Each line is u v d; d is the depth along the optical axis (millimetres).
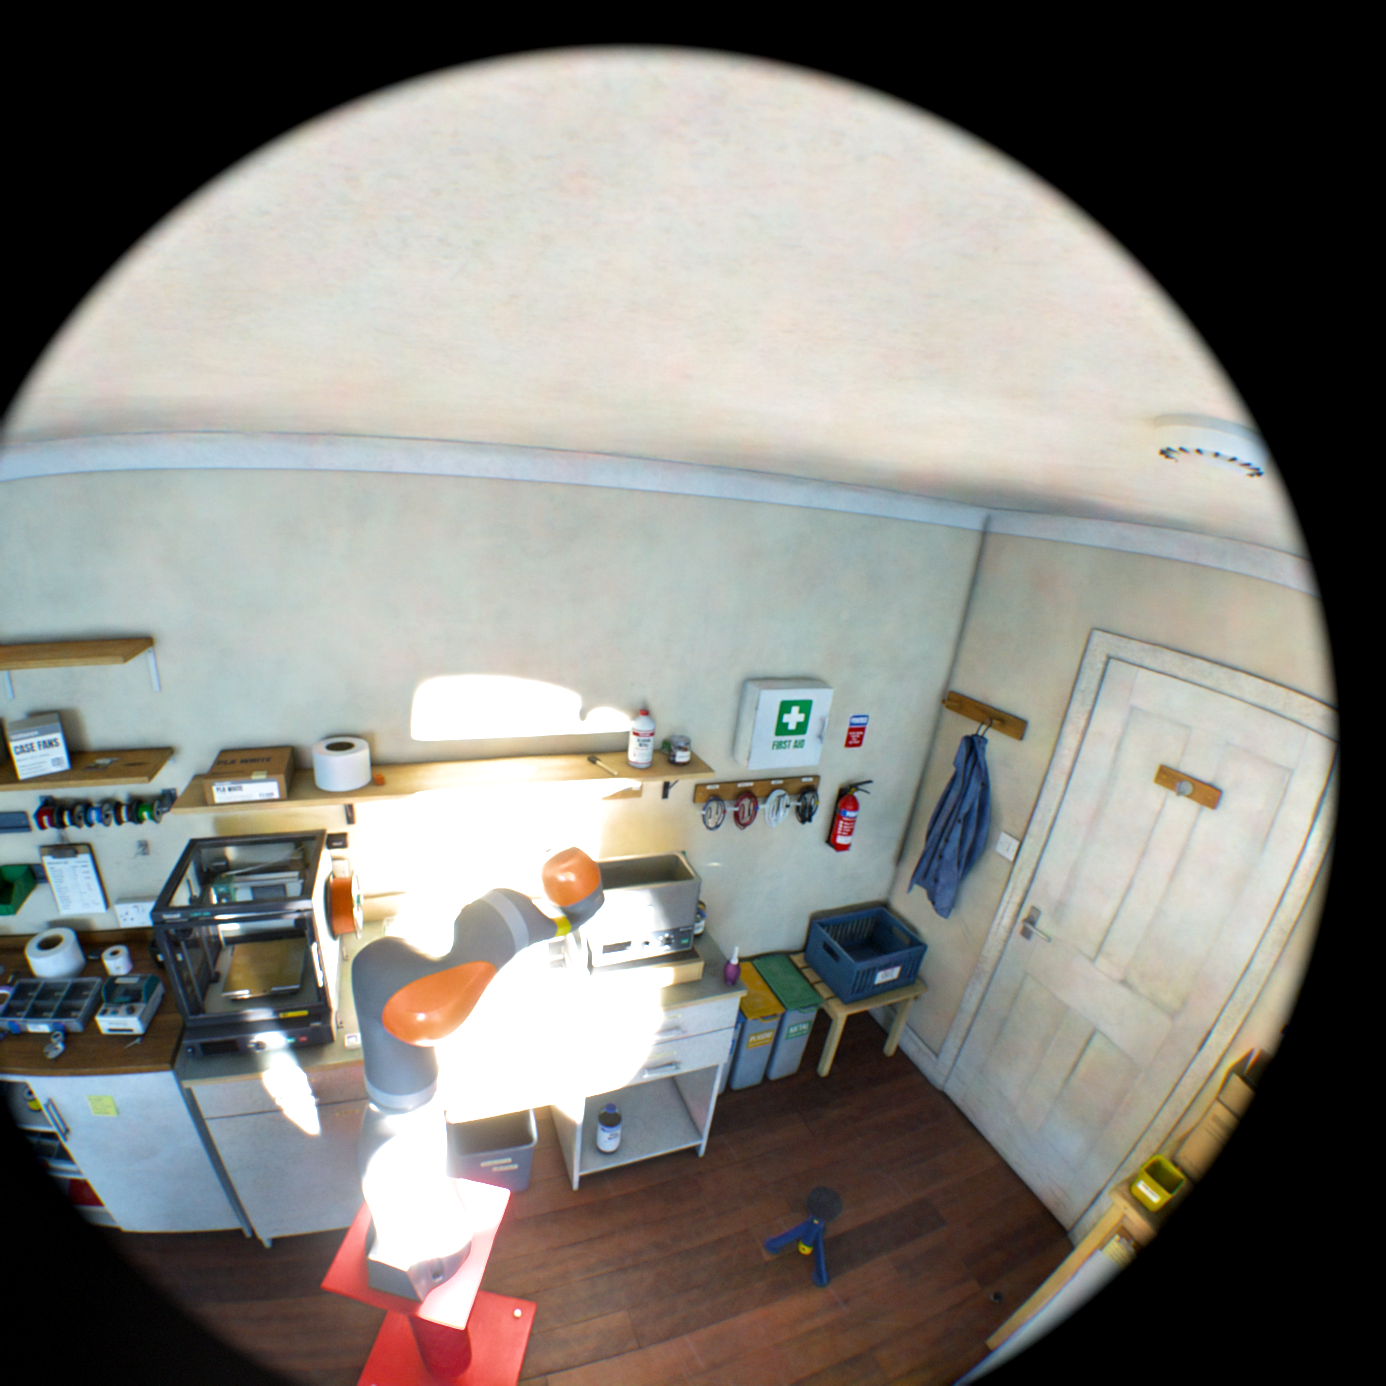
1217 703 1545
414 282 369
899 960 2540
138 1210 1594
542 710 1996
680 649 2070
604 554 1866
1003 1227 2003
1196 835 1625
